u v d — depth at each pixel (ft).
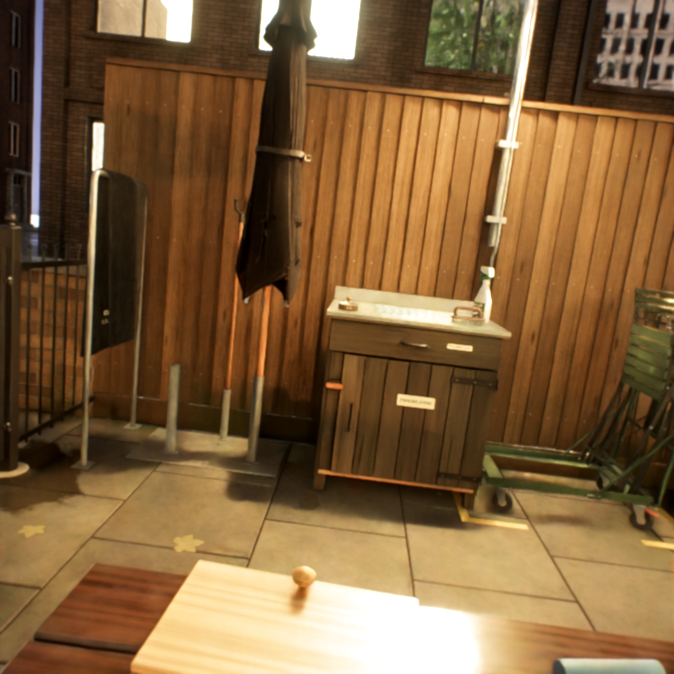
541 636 2.025
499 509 8.488
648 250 9.497
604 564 7.303
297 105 8.068
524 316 9.764
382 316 8.008
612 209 9.411
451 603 6.113
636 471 10.112
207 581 1.757
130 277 8.929
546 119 9.225
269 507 7.835
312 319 9.987
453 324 8.026
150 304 10.093
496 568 6.912
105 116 9.584
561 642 2.005
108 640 1.768
